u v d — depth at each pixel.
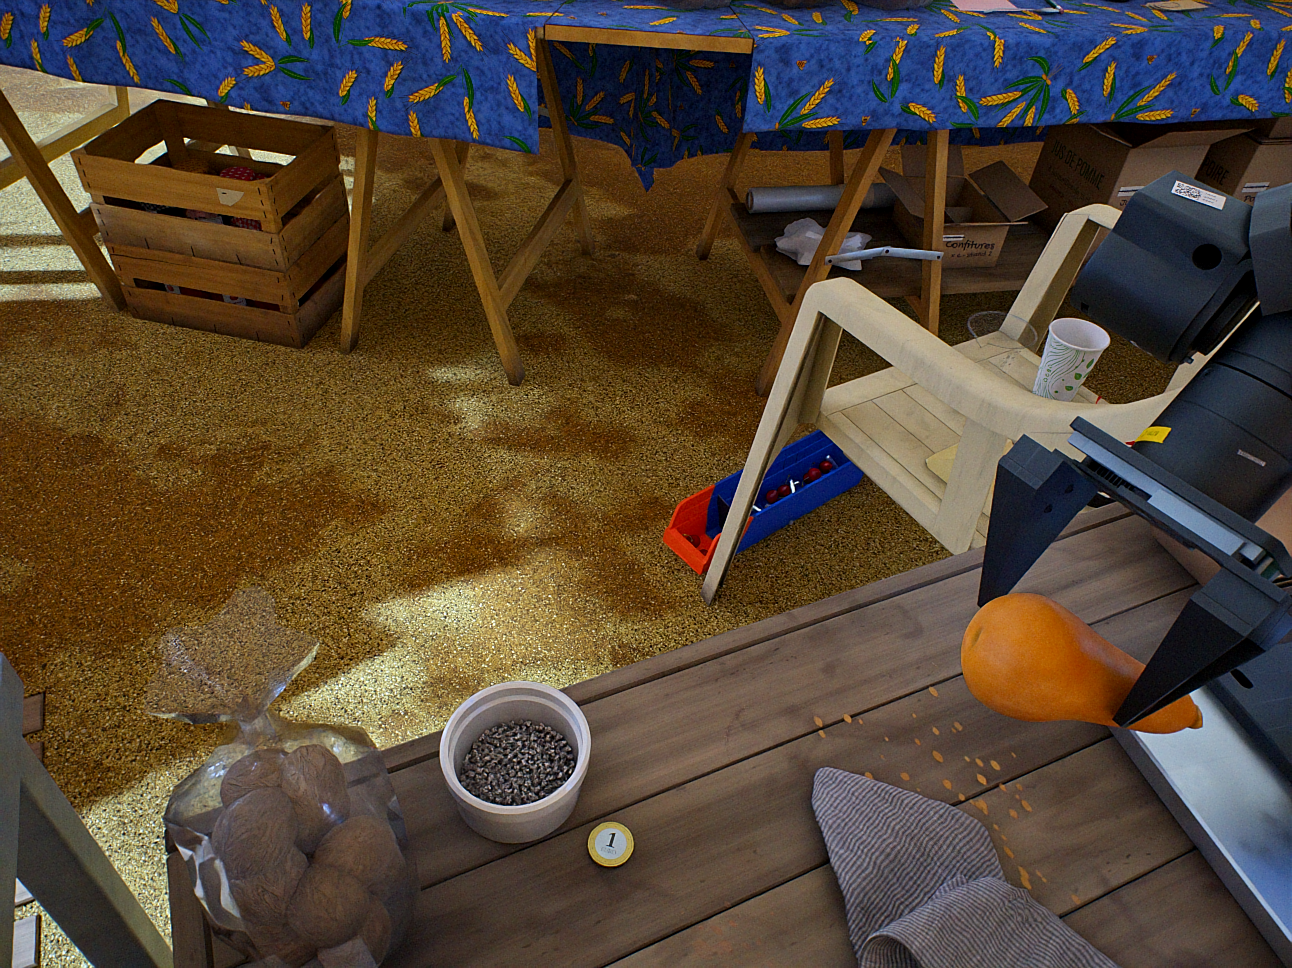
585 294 2.299
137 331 2.064
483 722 0.496
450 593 1.568
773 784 0.504
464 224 1.771
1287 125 1.954
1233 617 0.397
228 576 1.567
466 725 0.483
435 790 0.490
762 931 0.447
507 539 1.668
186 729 1.353
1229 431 0.419
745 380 2.073
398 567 1.604
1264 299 0.409
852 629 0.587
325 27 1.501
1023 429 0.925
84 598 1.517
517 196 2.665
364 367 2.021
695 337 2.188
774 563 1.665
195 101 2.998
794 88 1.496
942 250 2.011
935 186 1.757
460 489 1.757
